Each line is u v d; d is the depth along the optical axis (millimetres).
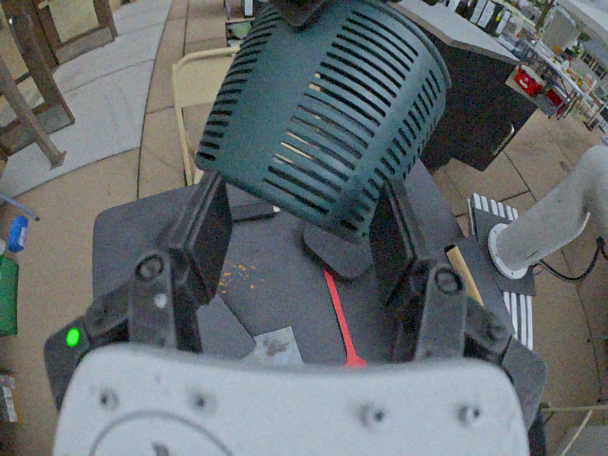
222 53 643
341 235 119
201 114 1583
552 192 308
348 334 394
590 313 1199
